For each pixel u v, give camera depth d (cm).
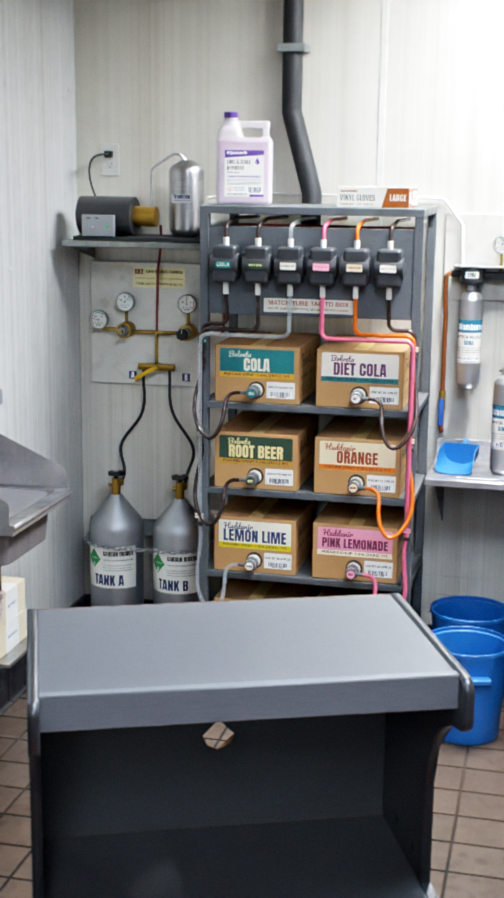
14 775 398.1
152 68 473.4
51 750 210.1
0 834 363.2
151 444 503.2
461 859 352.8
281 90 464.3
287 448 444.8
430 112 454.1
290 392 440.5
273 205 440.1
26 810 376.7
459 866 349.3
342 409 435.8
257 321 432.5
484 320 464.4
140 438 503.7
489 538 480.1
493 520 478.4
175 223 464.0
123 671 180.2
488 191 455.1
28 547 375.0
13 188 432.6
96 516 491.9
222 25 464.5
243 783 216.9
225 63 467.0
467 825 371.0
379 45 453.5
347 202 429.0
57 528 489.5
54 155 465.3
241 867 205.1
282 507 467.6
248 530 454.1
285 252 422.2
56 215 470.3
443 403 467.4
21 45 432.3
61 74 467.3
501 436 440.3
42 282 461.3
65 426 491.3
